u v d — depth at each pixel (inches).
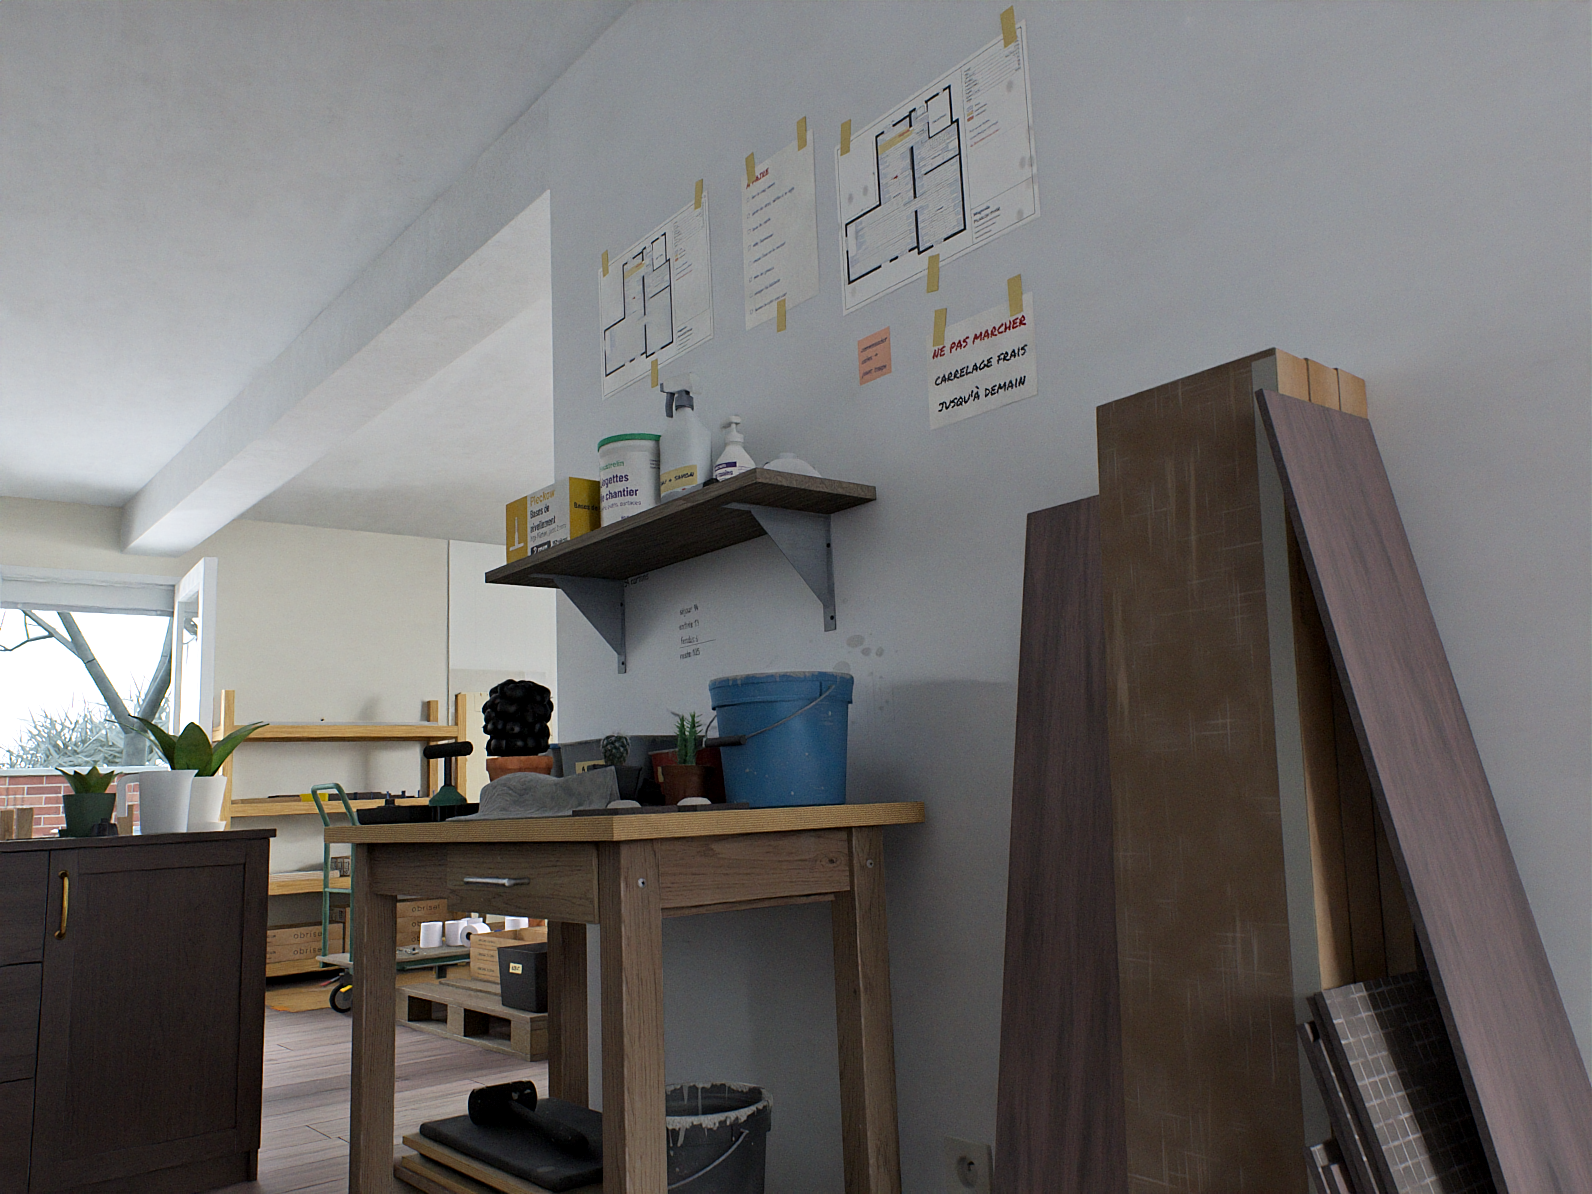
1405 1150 41.67
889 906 74.78
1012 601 68.74
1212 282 60.20
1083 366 65.97
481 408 209.88
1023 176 70.14
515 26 108.96
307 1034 195.15
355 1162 86.17
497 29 109.28
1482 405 50.16
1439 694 48.26
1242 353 58.67
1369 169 54.50
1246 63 59.61
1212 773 49.32
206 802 124.36
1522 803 48.07
